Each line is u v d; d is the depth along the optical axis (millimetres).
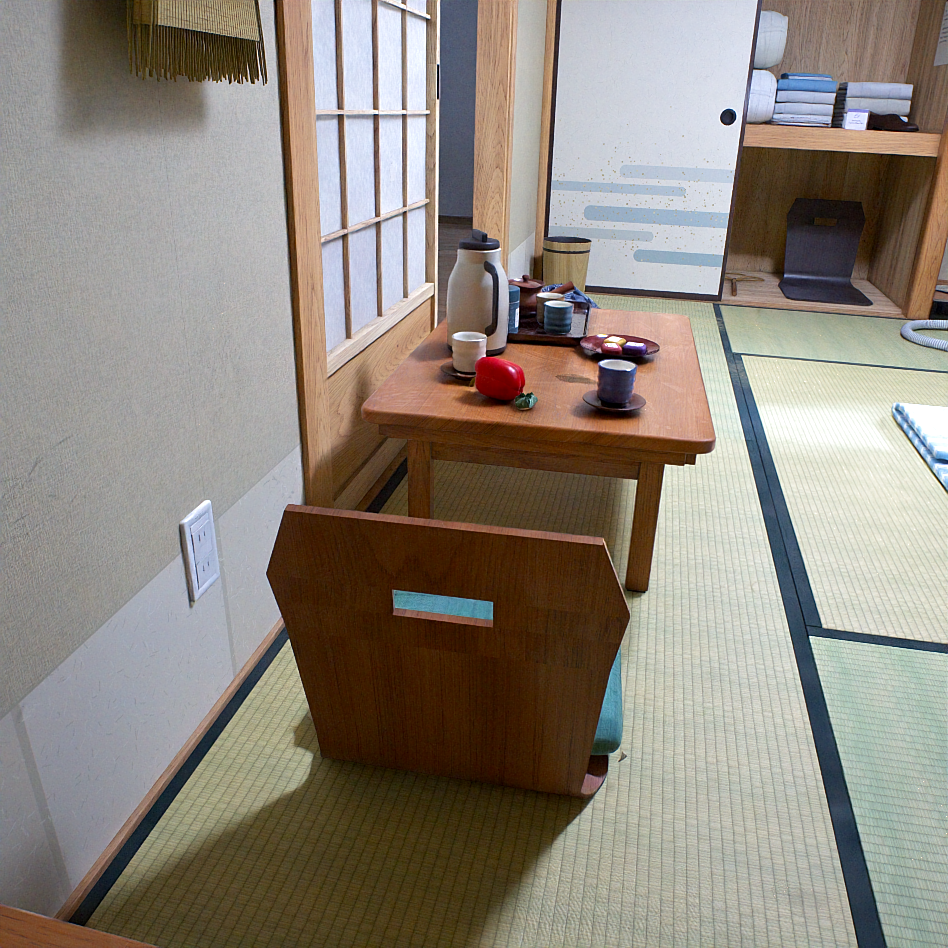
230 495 1145
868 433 2265
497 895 903
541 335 1771
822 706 1207
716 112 3455
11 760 760
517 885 916
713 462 2047
